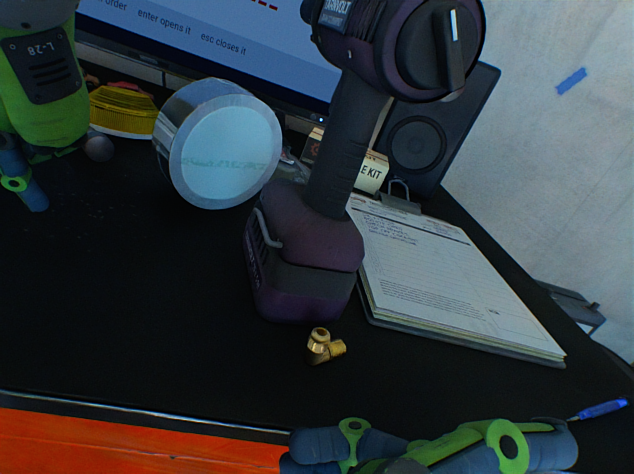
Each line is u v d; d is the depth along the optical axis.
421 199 0.783
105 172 0.438
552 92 1.204
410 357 0.347
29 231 0.315
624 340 1.823
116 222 0.366
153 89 0.787
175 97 0.392
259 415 0.246
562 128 1.267
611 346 1.838
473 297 0.456
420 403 0.304
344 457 0.167
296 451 0.164
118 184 0.426
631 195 1.418
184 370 0.255
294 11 0.678
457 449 0.121
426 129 0.721
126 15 0.662
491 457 0.121
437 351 0.369
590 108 1.240
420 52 0.212
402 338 0.367
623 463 0.326
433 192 0.762
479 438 0.125
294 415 0.255
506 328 0.420
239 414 0.242
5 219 0.317
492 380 0.360
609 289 1.649
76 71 0.248
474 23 0.210
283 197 0.327
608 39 1.138
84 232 0.338
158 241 0.364
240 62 0.713
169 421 0.228
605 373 0.444
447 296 0.436
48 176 0.392
